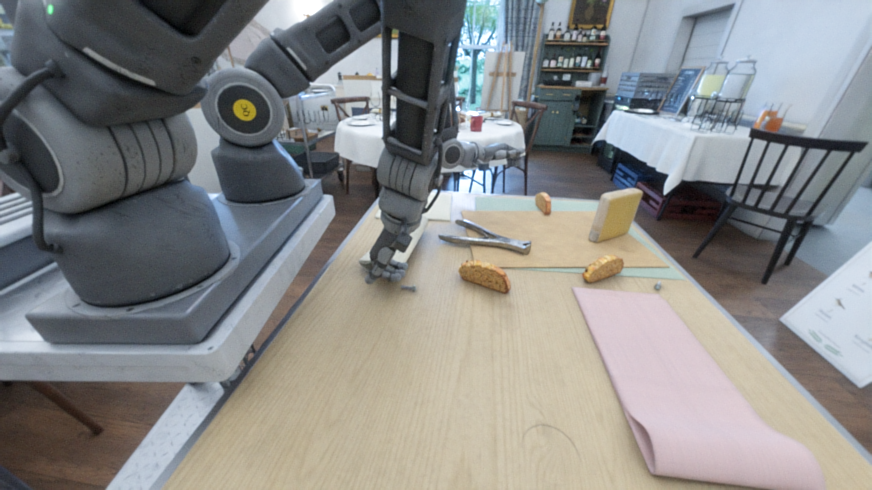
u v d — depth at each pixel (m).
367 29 0.523
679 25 3.610
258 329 0.387
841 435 0.354
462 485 0.307
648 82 3.507
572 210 0.927
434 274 0.625
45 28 0.198
